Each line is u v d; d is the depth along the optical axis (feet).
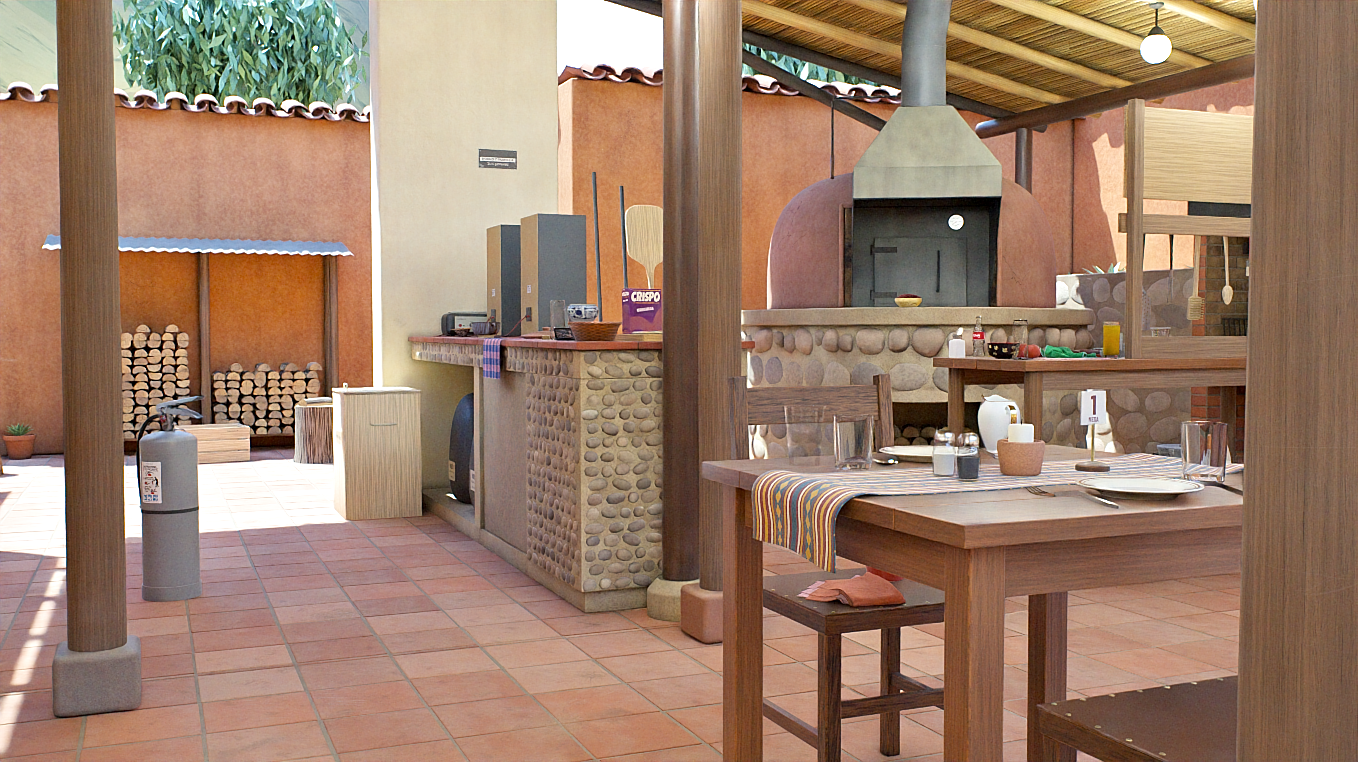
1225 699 6.088
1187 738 5.512
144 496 15.111
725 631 7.871
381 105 23.041
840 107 28.167
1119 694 6.173
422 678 11.774
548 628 13.734
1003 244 24.177
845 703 8.041
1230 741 5.471
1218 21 22.119
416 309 23.434
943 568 5.790
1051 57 25.851
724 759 7.919
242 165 34.166
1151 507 5.884
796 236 25.378
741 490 7.716
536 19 24.125
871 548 6.368
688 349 14.085
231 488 25.740
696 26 14.019
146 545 15.126
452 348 20.151
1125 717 5.809
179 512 15.116
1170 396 27.729
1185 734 5.566
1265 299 2.556
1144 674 11.884
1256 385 2.587
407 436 21.791
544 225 19.730
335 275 33.815
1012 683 11.592
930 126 22.241
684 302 14.048
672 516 14.170
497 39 23.841
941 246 23.452
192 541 15.276
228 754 9.683
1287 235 2.486
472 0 23.625
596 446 14.328
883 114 32.566
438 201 23.518
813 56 28.211
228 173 34.033
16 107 31.979
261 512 22.376
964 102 29.823
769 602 8.623
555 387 15.052
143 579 15.217
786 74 27.745
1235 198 17.214
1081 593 15.503
